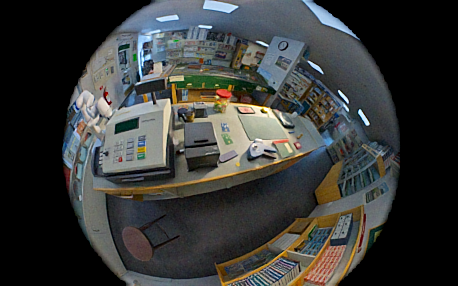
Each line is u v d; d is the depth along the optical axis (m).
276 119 0.954
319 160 2.591
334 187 1.210
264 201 1.380
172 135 0.458
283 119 0.908
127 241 0.192
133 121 0.267
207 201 1.171
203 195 1.198
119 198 0.661
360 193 0.527
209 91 2.238
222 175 0.482
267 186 1.536
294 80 4.222
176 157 0.454
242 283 0.289
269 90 1.950
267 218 1.236
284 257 0.506
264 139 0.709
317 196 1.605
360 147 1.389
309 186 1.822
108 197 0.533
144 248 0.244
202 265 0.628
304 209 1.462
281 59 1.496
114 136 0.220
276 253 0.722
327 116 3.050
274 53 1.575
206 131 0.424
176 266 0.495
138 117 0.278
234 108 0.818
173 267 0.465
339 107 2.242
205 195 1.206
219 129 0.635
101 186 0.172
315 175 2.104
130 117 0.259
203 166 0.458
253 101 2.580
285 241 0.837
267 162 0.608
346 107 2.228
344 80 0.762
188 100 1.821
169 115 0.434
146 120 0.298
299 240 0.678
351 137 2.067
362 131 1.435
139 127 0.285
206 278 0.472
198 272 0.532
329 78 1.558
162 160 0.303
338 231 0.330
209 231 0.958
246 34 2.004
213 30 2.126
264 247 0.891
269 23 0.636
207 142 0.396
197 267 0.587
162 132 0.327
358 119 1.462
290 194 1.570
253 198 1.365
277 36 1.162
